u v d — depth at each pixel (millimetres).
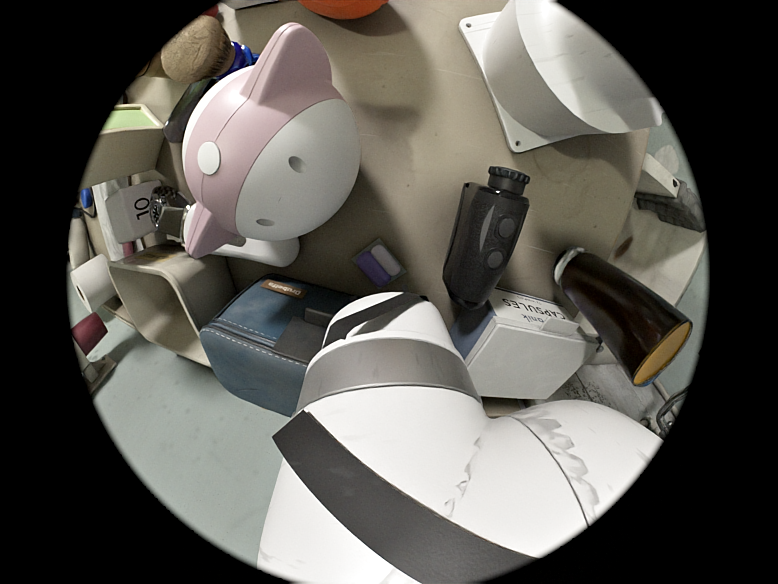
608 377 368
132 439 142
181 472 147
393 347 71
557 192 174
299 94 79
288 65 65
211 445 197
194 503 122
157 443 161
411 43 126
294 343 158
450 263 179
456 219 173
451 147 168
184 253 205
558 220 187
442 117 156
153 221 172
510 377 190
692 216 192
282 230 117
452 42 122
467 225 145
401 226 208
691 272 250
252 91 67
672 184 185
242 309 182
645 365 87
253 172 82
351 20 116
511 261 214
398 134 167
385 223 208
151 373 245
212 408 243
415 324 100
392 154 176
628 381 351
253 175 83
